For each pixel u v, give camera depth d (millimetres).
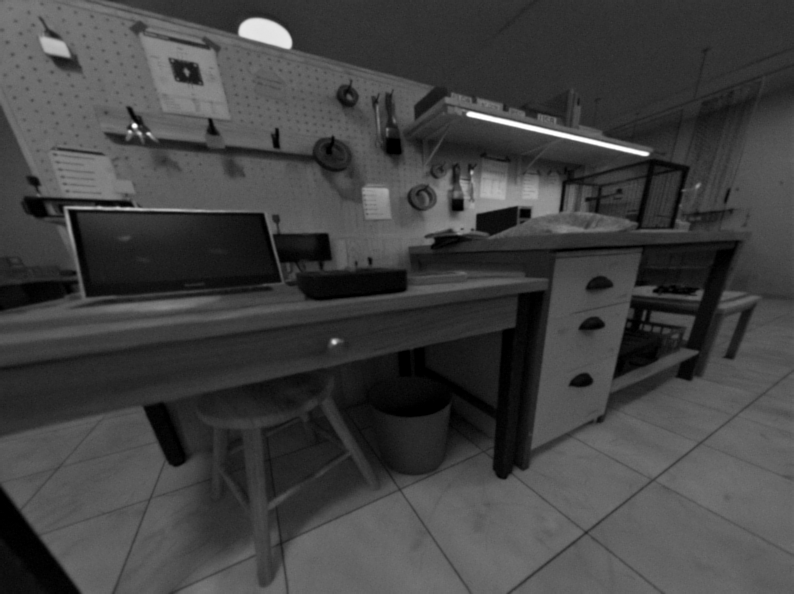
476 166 1119
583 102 2692
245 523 682
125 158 672
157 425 823
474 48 1910
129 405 330
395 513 691
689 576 535
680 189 982
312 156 840
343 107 850
